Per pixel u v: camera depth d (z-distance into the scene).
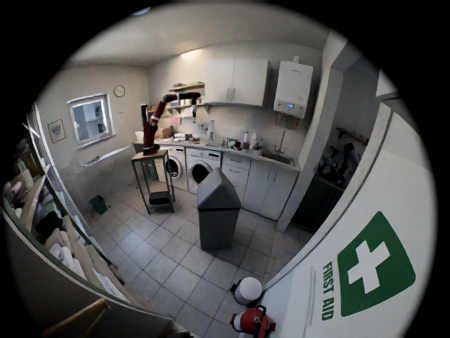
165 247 1.424
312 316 0.160
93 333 0.184
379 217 0.094
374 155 0.174
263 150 1.678
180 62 1.211
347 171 1.269
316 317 0.148
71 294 0.140
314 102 0.980
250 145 1.711
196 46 0.910
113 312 0.272
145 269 1.187
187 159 1.864
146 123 1.056
